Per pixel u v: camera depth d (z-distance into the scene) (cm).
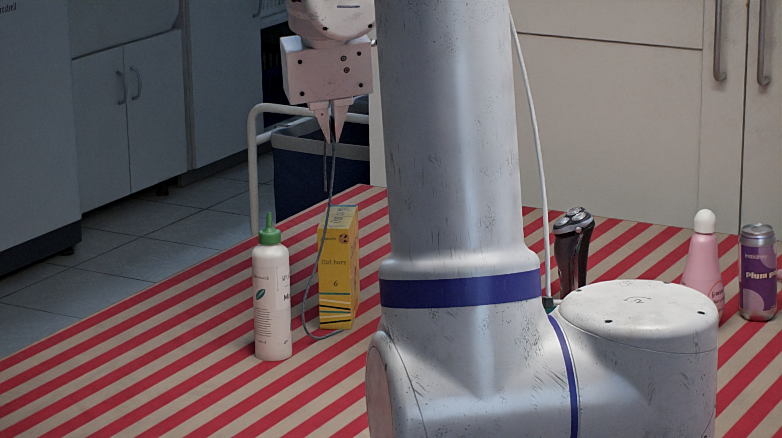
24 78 516.0
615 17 321.4
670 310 183.4
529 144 336.7
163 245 556.2
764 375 248.5
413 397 176.2
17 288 520.0
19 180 519.7
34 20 516.5
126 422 236.2
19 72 513.9
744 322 268.2
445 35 177.1
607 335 179.9
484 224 178.4
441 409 176.5
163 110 591.5
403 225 180.4
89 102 558.7
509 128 180.8
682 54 317.8
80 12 547.8
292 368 253.4
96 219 582.9
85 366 255.1
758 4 308.2
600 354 180.6
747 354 256.0
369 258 299.0
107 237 564.6
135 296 282.8
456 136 177.6
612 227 313.3
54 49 525.5
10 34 508.6
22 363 256.5
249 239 309.7
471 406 177.1
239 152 642.8
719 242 304.6
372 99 352.5
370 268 294.2
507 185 180.1
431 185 178.1
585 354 180.7
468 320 176.9
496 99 179.2
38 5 517.1
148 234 567.0
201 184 619.9
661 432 181.8
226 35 614.9
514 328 178.5
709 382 183.8
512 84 182.2
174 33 591.3
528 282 180.0
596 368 180.2
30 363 256.5
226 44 615.5
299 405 240.8
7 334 484.6
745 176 317.1
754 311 267.2
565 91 330.5
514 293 178.5
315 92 254.8
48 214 532.6
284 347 255.9
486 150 178.4
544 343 180.9
